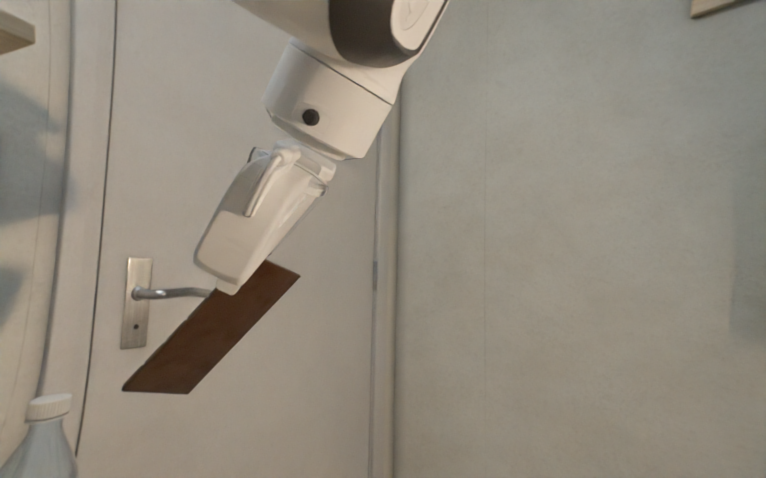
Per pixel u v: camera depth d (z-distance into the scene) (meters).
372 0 0.208
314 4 0.210
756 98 1.049
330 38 0.224
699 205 1.076
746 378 1.014
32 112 0.639
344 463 1.224
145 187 0.769
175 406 0.807
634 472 1.100
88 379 0.690
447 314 1.383
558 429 1.192
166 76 0.808
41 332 0.640
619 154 1.173
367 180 1.355
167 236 0.801
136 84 0.762
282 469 1.027
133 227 0.750
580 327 1.184
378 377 1.354
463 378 1.339
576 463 1.163
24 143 0.630
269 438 0.995
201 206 0.861
